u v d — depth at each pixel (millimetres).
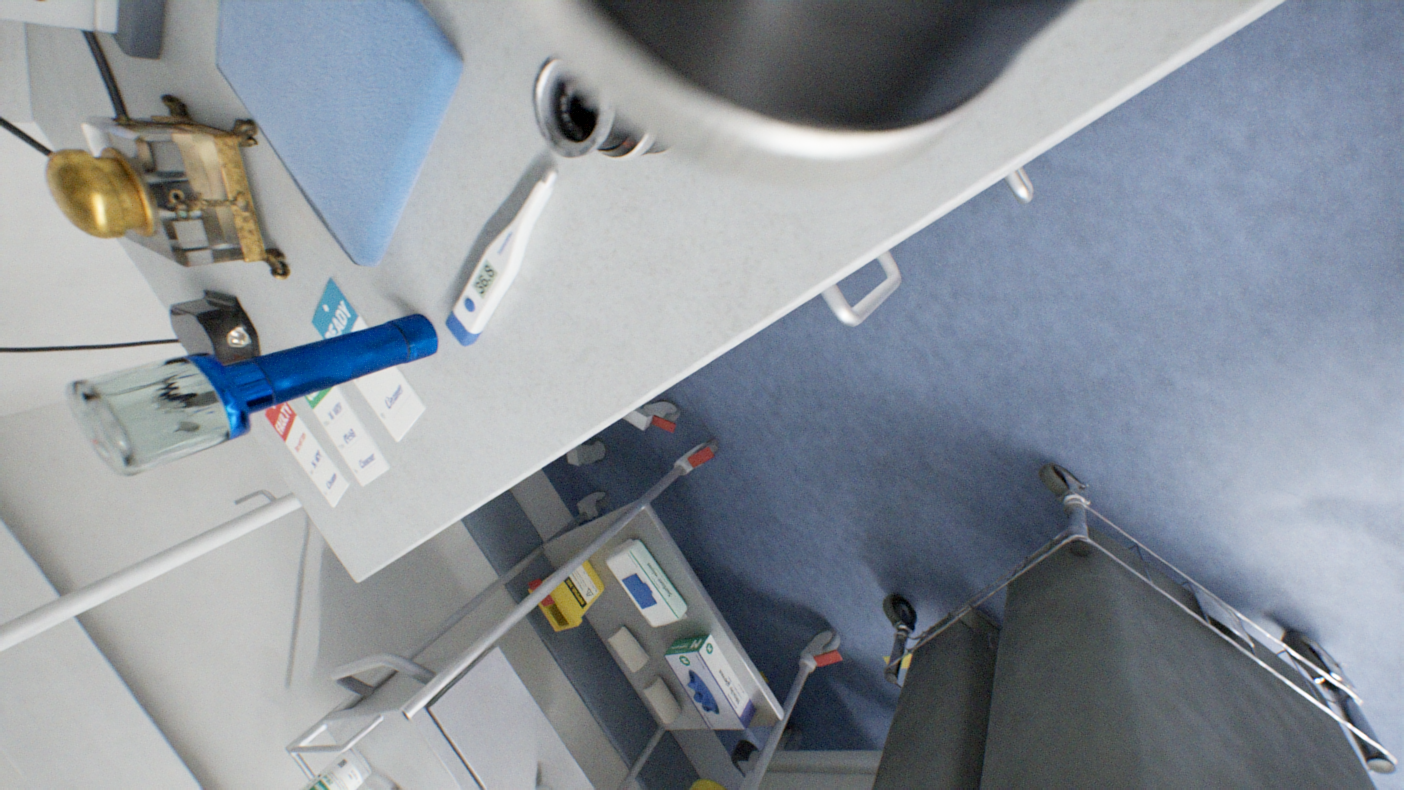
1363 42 674
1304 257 768
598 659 1521
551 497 1645
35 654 831
